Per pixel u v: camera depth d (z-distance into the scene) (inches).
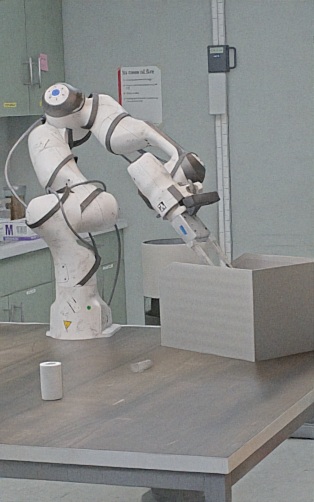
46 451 101.11
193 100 253.55
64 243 145.12
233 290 131.60
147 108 256.94
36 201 144.59
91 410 112.45
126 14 256.36
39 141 150.29
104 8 257.81
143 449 99.29
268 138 249.21
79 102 150.48
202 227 140.95
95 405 114.24
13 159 268.32
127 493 206.16
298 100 246.38
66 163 148.53
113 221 147.65
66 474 101.19
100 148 261.39
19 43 244.14
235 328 131.91
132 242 261.23
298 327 133.58
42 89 252.61
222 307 133.07
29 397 118.32
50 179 148.07
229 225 253.13
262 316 130.53
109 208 146.90
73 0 259.89
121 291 260.47
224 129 251.35
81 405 114.44
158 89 255.71
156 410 111.57
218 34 249.70
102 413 111.22
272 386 119.07
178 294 138.03
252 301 129.68
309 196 247.69
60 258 145.96
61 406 114.35
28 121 266.21
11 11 241.29
